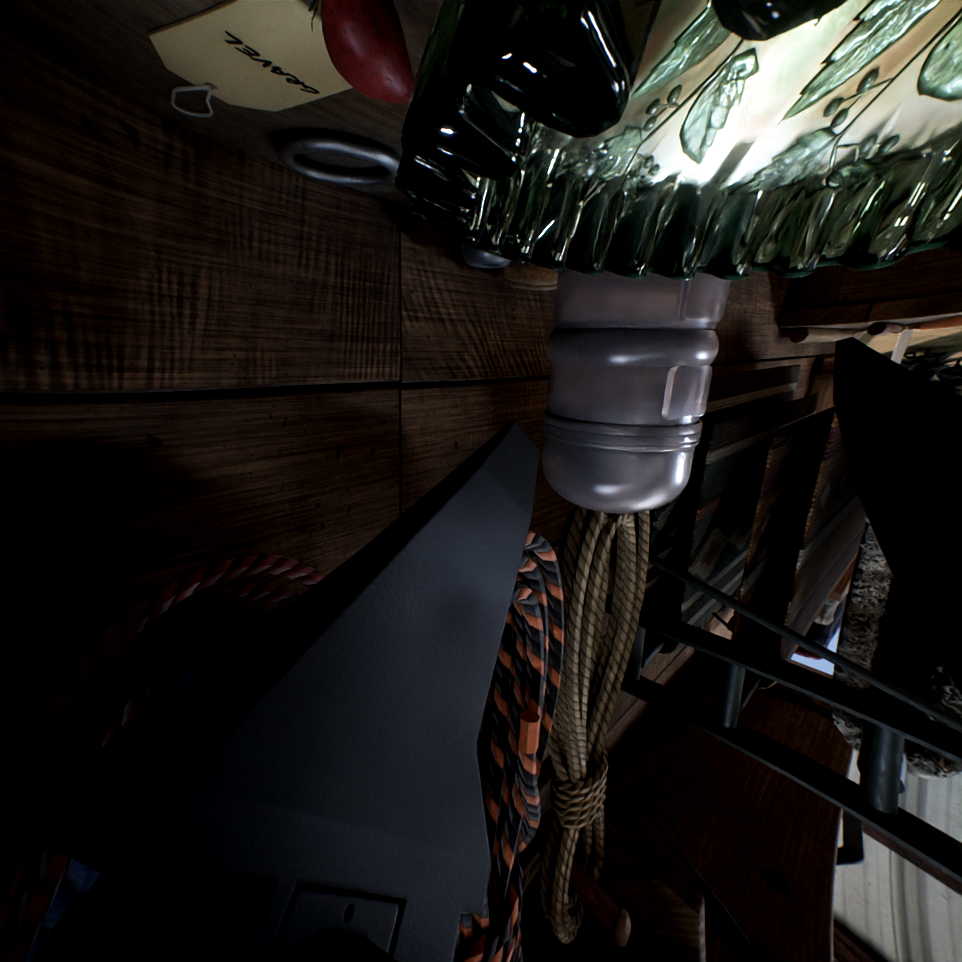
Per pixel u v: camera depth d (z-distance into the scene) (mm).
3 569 285
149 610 205
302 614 76
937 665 651
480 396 528
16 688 302
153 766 62
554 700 407
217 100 257
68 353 281
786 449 729
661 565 668
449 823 87
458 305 476
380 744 77
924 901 3268
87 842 61
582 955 606
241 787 62
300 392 381
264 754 64
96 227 281
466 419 519
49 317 274
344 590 76
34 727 193
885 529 52
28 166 266
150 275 298
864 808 600
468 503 90
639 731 1118
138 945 84
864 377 63
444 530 86
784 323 1255
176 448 326
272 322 351
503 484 97
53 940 96
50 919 187
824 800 1013
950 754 540
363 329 405
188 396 330
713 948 784
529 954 602
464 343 492
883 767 580
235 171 320
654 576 815
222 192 317
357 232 385
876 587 629
